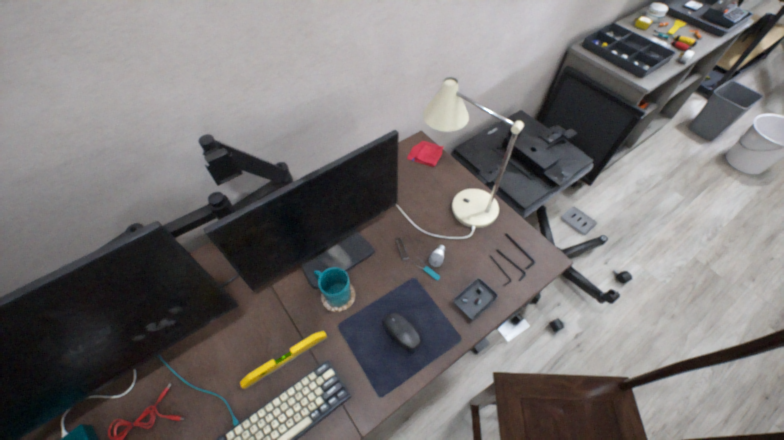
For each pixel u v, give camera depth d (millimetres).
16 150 724
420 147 1348
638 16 1900
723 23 1830
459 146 1698
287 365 926
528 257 1093
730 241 1973
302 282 1054
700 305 1774
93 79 721
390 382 899
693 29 1826
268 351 946
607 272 1876
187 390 895
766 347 691
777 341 667
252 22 829
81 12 645
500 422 1061
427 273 1066
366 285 1047
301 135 1142
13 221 808
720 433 1474
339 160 843
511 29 1422
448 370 1617
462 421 1505
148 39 732
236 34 825
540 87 1900
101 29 677
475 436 1407
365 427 848
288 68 960
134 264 617
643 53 1645
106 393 893
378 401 878
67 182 821
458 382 1589
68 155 786
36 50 643
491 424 1498
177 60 789
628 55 1701
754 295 1800
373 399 881
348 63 1065
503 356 1648
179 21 743
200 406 875
